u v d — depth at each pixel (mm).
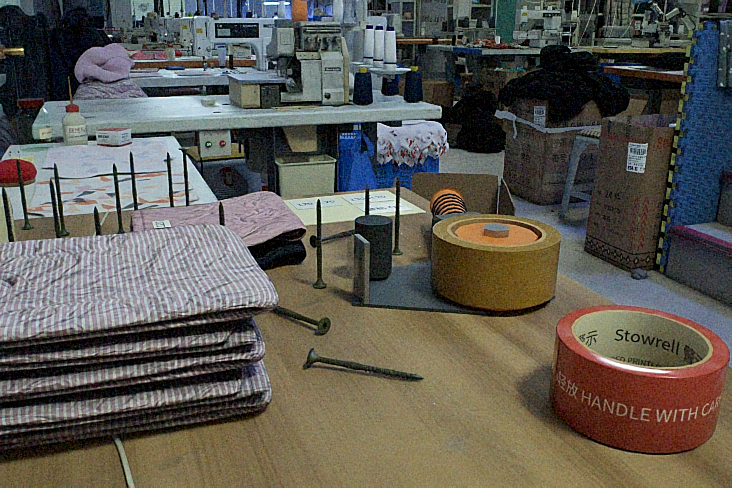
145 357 390
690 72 2650
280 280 630
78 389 370
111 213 839
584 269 2978
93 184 1224
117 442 384
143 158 1454
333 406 427
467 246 548
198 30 3339
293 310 566
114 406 372
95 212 566
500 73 5894
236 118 1977
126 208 1075
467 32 6904
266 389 401
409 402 432
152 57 4538
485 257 541
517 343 511
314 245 716
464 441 392
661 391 367
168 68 3592
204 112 2021
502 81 5888
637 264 2935
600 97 3823
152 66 4294
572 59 3886
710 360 382
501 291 547
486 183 2609
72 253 480
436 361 484
